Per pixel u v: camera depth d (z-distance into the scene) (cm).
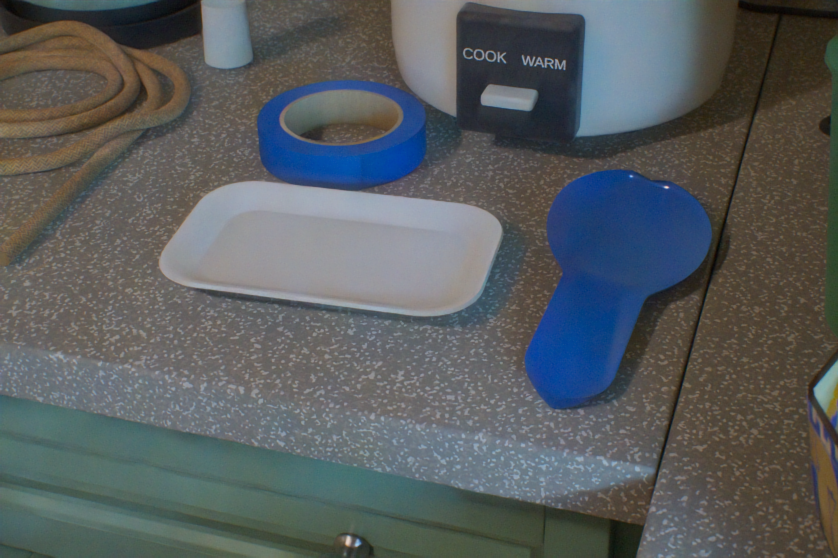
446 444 70.3
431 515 78.3
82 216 87.9
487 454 69.8
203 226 84.6
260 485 81.4
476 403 71.6
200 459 81.7
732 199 88.8
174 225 86.8
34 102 101.6
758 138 95.4
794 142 94.8
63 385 76.7
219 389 73.2
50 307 79.4
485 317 78.0
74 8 107.5
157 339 76.7
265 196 87.5
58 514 88.6
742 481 66.4
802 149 94.0
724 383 72.7
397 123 92.5
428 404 71.6
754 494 65.6
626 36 88.7
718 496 65.6
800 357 74.5
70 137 96.9
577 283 78.4
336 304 76.8
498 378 73.4
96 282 81.5
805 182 90.2
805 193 89.1
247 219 86.0
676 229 84.4
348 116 97.7
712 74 94.8
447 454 70.7
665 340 76.0
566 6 87.2
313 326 77.5
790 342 75.7
